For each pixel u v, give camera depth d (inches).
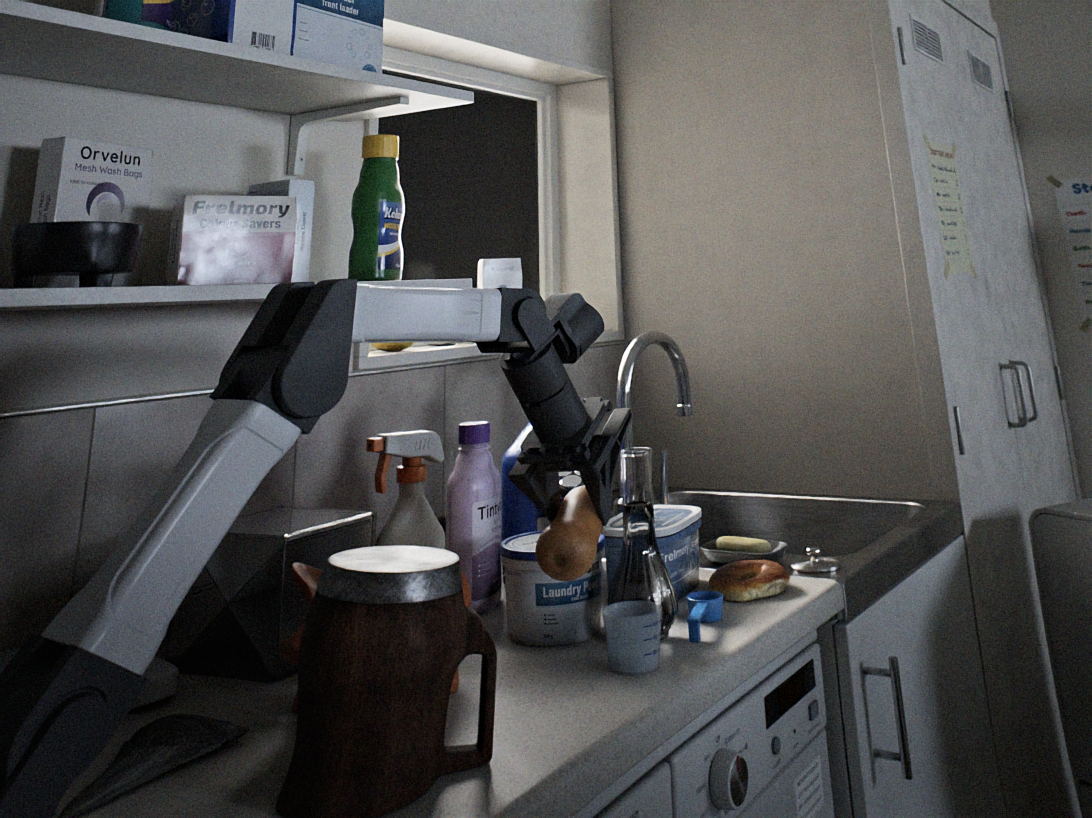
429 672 33.13
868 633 55.26
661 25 94.20
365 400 62.71
